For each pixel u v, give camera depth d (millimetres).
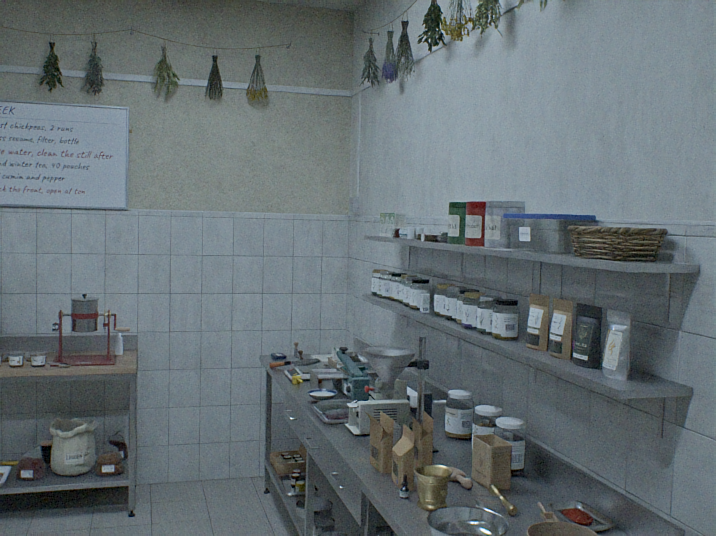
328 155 5255
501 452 2561
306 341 5305
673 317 2073
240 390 5203
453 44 3555
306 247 5258
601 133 2404
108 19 4810
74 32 4761
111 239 4907
